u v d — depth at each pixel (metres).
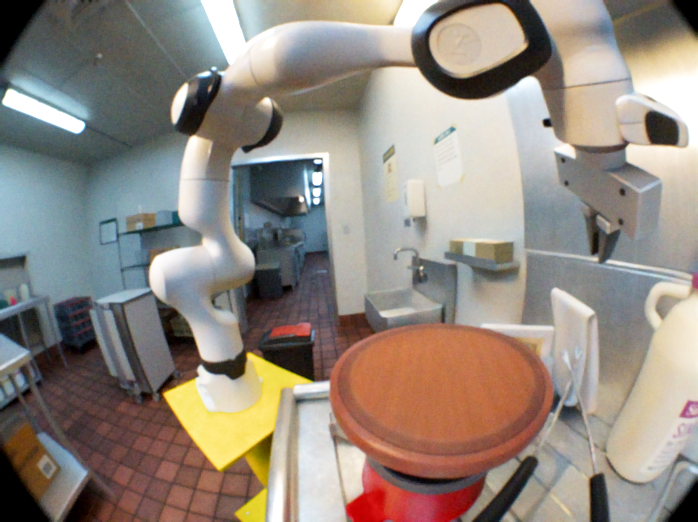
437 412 0.137
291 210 8.723
